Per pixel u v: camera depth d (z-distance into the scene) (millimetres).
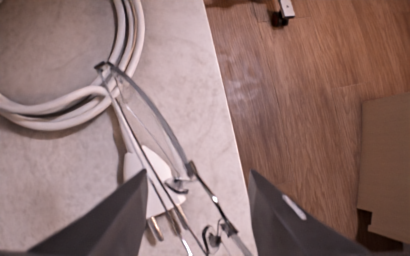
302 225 86
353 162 1072
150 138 232
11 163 214
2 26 218
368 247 1066
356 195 1067
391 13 1145
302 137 1046
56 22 225
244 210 239
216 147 239
